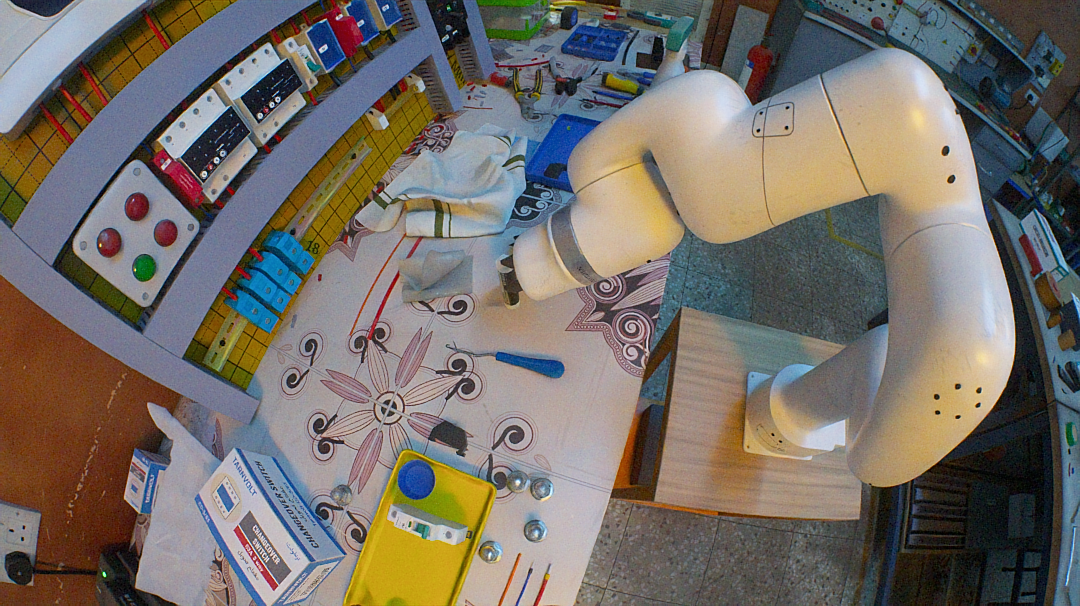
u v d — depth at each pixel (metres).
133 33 0.172
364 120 0.569
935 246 0.135
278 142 0.423
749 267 1.484
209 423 0.414
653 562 0.967
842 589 0.855
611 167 0.283
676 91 0.212
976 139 1.180
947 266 0.125
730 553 0.967
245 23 0.272
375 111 0.574
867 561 0.891
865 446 0.209
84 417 0.245
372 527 0.359
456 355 0.488
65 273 0.172
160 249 0.255
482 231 0.573
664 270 0.556
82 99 0.146
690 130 0.211
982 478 0.805
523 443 0.436
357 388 0.461
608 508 1.052
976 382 0.105
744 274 1.467
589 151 0.280
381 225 0.573
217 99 0.285
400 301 0.525
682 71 0.553
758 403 0.486
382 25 0.481
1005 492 0.739
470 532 0.375
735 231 0.231
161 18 0.196
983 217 0.126
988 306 0.102
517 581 0.356
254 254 0.403
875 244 1.589
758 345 0.574
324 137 0.448
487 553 0.351
